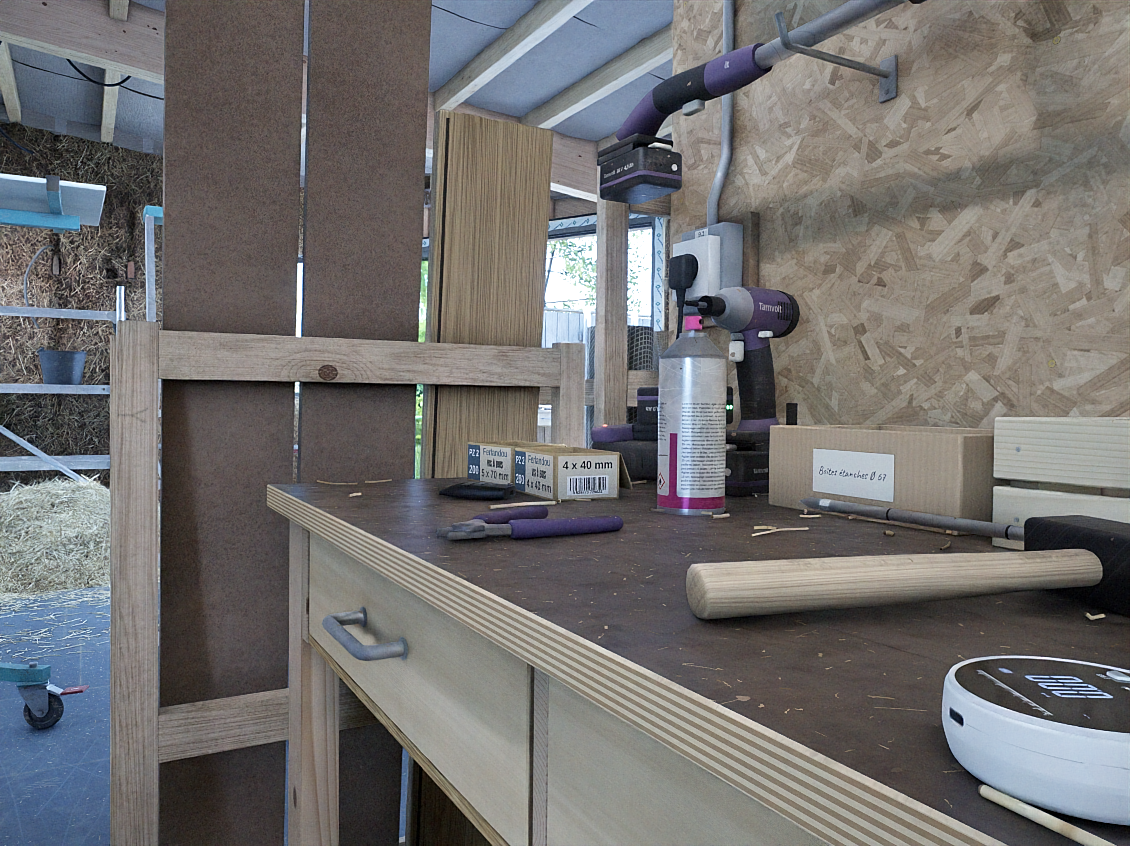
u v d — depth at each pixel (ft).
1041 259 2.784
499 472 3.502
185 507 3.652
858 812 0.820
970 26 3.006
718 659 1.183
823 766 0.859
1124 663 1.186
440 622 1.985
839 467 2.686
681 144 4.457
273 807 3.994
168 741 3.489
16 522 14.002
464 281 4.154
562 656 1.326
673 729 1.077
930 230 3.148
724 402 2.716
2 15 13.792
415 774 4.338
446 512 2.675
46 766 6.787
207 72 3.498
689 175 4.399
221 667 3.804
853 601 1.400
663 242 19.351
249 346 3.605
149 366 3.420
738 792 1.082
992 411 2.934
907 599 1.421
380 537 2.182
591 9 13.367
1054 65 2.746
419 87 3.935
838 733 0.923
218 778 3.854
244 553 3.795
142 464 3.416
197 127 3.504
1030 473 2.061
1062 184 2.724
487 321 4.239
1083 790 0.716
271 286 3.719
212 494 3.700
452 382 4.062
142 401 3.410
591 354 4.799
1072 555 1.493
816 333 3.638
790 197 3.771
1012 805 0.743
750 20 3.996
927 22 3.158
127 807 3.421
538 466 3.103
